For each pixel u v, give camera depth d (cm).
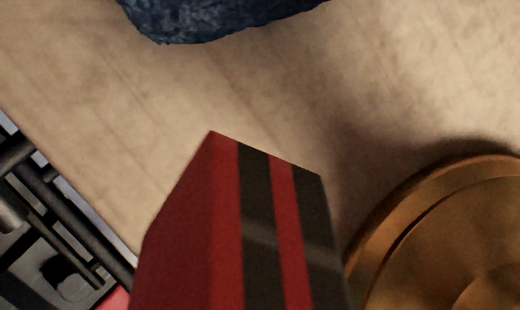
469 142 19.4
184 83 15.5
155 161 15.7
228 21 13.7
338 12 16.6
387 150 18.3
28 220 59.4
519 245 18.9
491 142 19.7
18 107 14.1
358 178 18.1
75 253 62.0
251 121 16.4
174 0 13.2
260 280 6.2
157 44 15.0
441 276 18.1
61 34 14.1
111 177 15.3
